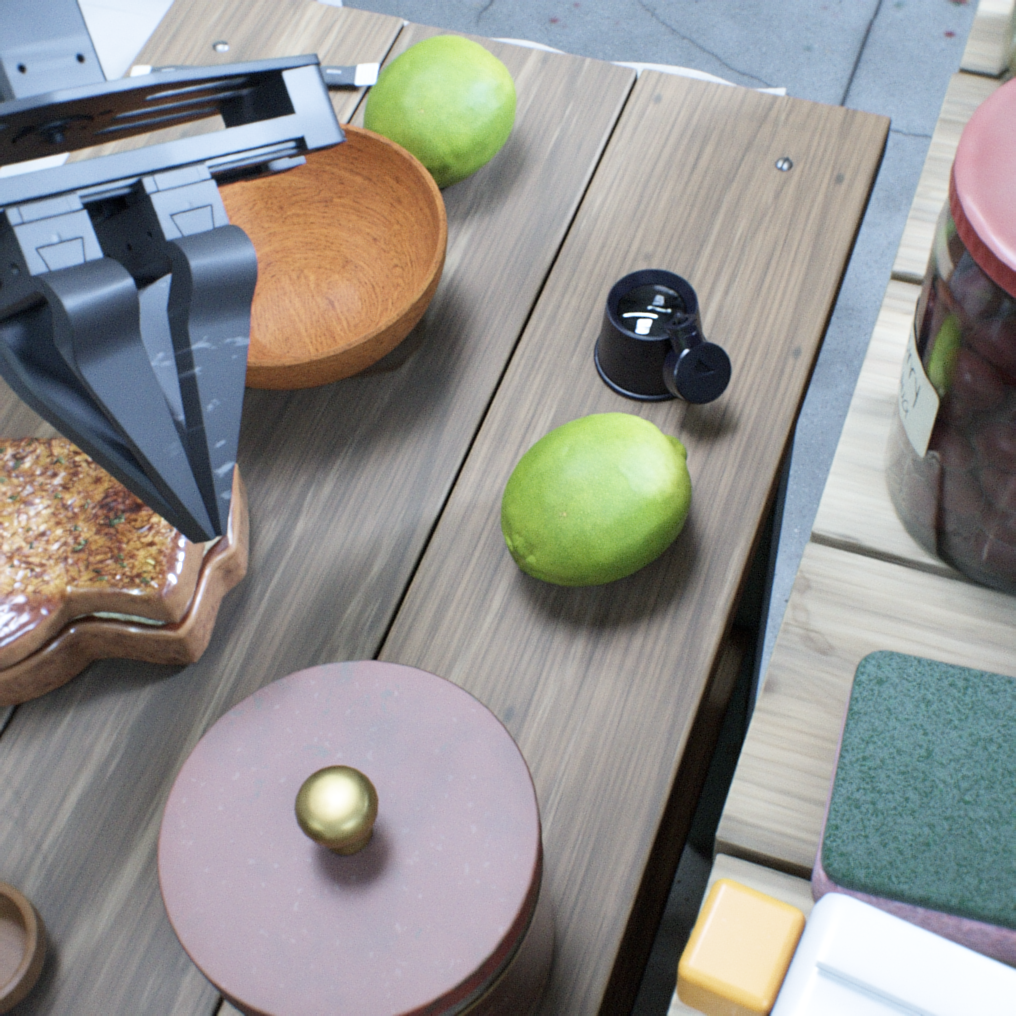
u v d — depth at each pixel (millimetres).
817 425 1530
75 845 525
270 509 591
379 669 447
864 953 217
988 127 385
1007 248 364
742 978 219
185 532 413
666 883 892
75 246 383
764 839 427
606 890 506
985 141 383
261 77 427
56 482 547
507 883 411
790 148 672
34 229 377
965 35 1801
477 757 430
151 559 522
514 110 655
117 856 522
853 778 401
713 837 1287
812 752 439
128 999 497
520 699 543
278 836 422
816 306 626
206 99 436
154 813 530
